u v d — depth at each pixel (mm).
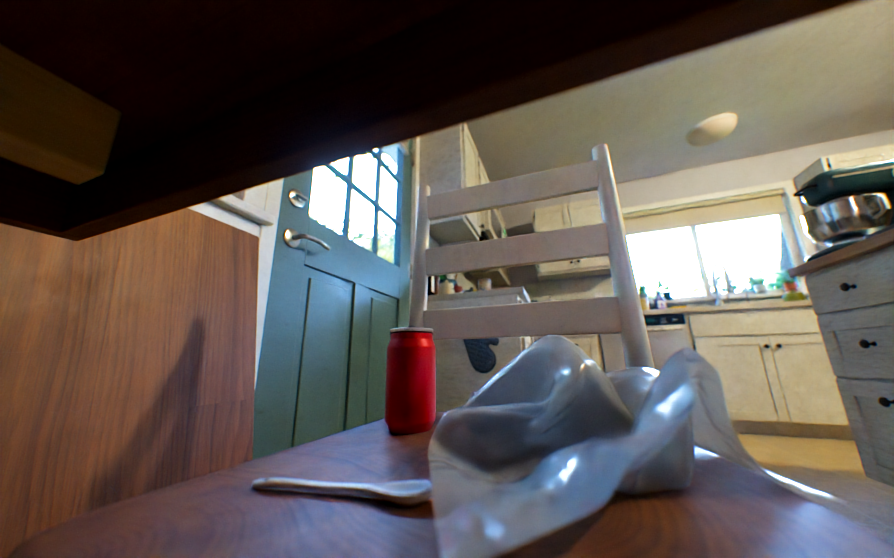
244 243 755
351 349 1180
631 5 122
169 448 519
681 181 3029
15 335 400
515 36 140
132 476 469
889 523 947
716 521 154
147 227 570
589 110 2299
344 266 1188
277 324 878
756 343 2078
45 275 437
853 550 130
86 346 458
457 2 158
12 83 178
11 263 411
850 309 1063
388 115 159
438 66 154
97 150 209
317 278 1061
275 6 159
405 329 372
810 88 2133
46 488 393
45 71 190
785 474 1348
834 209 1120
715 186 2911
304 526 154
